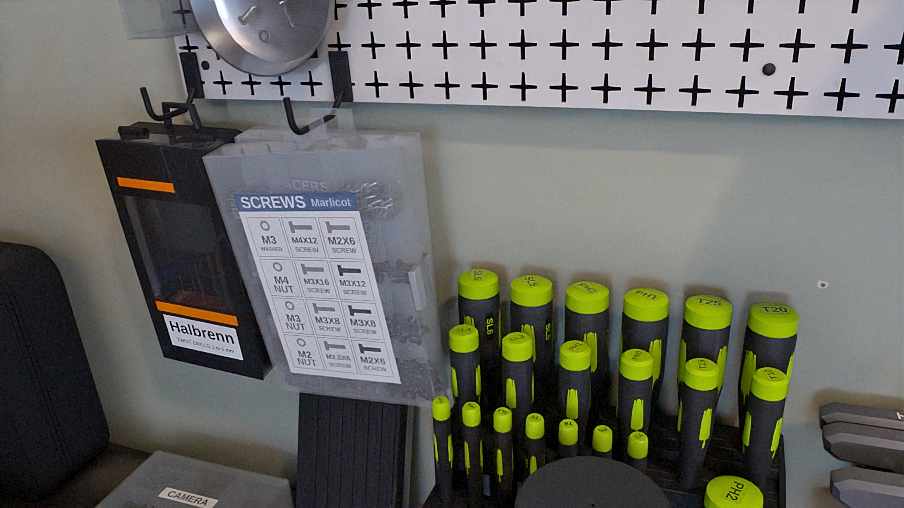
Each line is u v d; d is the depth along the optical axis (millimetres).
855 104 367
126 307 680
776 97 380
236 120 543
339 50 487
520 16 413
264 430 677
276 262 465
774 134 408
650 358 419
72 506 657
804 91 374
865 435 405
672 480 445
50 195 656
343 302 461
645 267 470
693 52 386
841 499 376
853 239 415
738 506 388
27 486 642
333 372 497
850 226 413
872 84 361
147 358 699
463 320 486
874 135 389
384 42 450
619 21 394
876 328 430
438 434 455
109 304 687
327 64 471
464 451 457
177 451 743
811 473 486
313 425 583
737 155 420
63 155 628
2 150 656
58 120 613
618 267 477
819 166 406
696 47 404
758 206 428
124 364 717
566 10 422
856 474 376
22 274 610
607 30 418
